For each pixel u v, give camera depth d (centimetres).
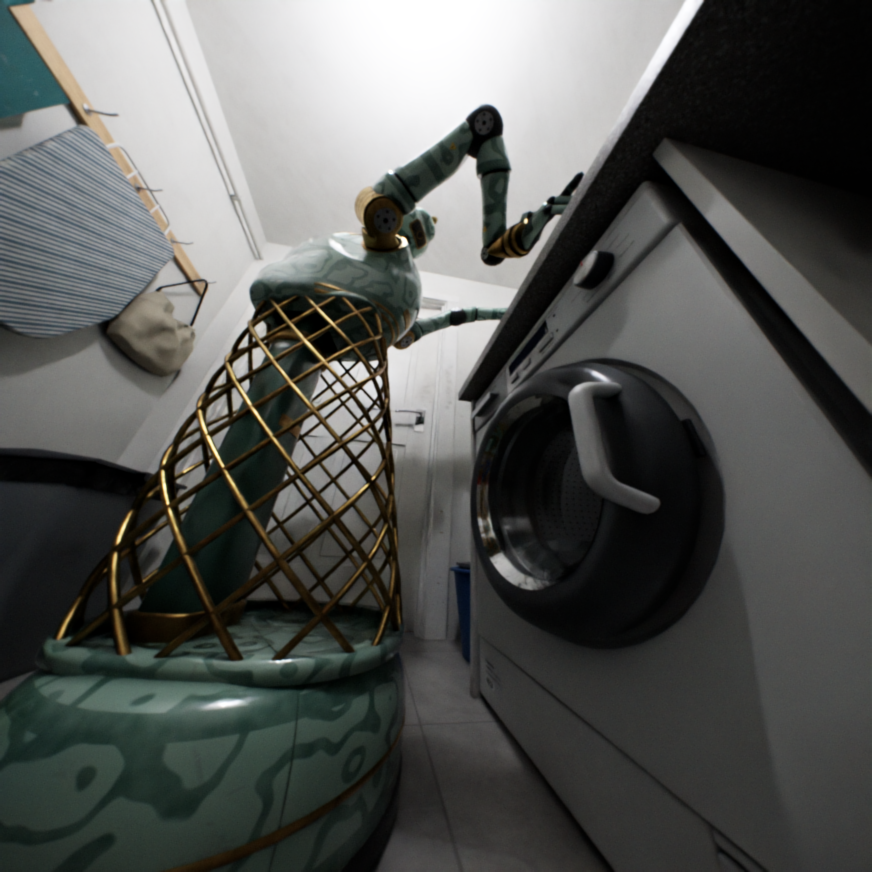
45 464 56.5
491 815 29.7
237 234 135.5
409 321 70.1
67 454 57.8
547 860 25.6
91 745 19.6
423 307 167.3
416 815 29.3
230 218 128.8
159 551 88.9
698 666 20.2
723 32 24.8
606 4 87.7
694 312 24.7
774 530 17.5
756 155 32.1
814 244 21.8
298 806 20.9
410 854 25.6
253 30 95.0
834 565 15.0
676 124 30.1
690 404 24.1
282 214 148.3
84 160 66.3
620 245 34.3
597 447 21.8
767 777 16.1
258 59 100.7
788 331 20.8
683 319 25.6
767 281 19.8
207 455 50.3
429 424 129.3
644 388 26.0
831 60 25.9
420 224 83.5
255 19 93.0
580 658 30.6
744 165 31.1
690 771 19.6
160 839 17.6
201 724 21.1
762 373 19.4
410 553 101.6
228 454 44.6
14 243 57.4
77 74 67.3
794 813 15.0
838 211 28.5
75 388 78.1
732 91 27.8
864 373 15.0
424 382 140.6
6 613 49.0
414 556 101.3
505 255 58.0
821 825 14.1
